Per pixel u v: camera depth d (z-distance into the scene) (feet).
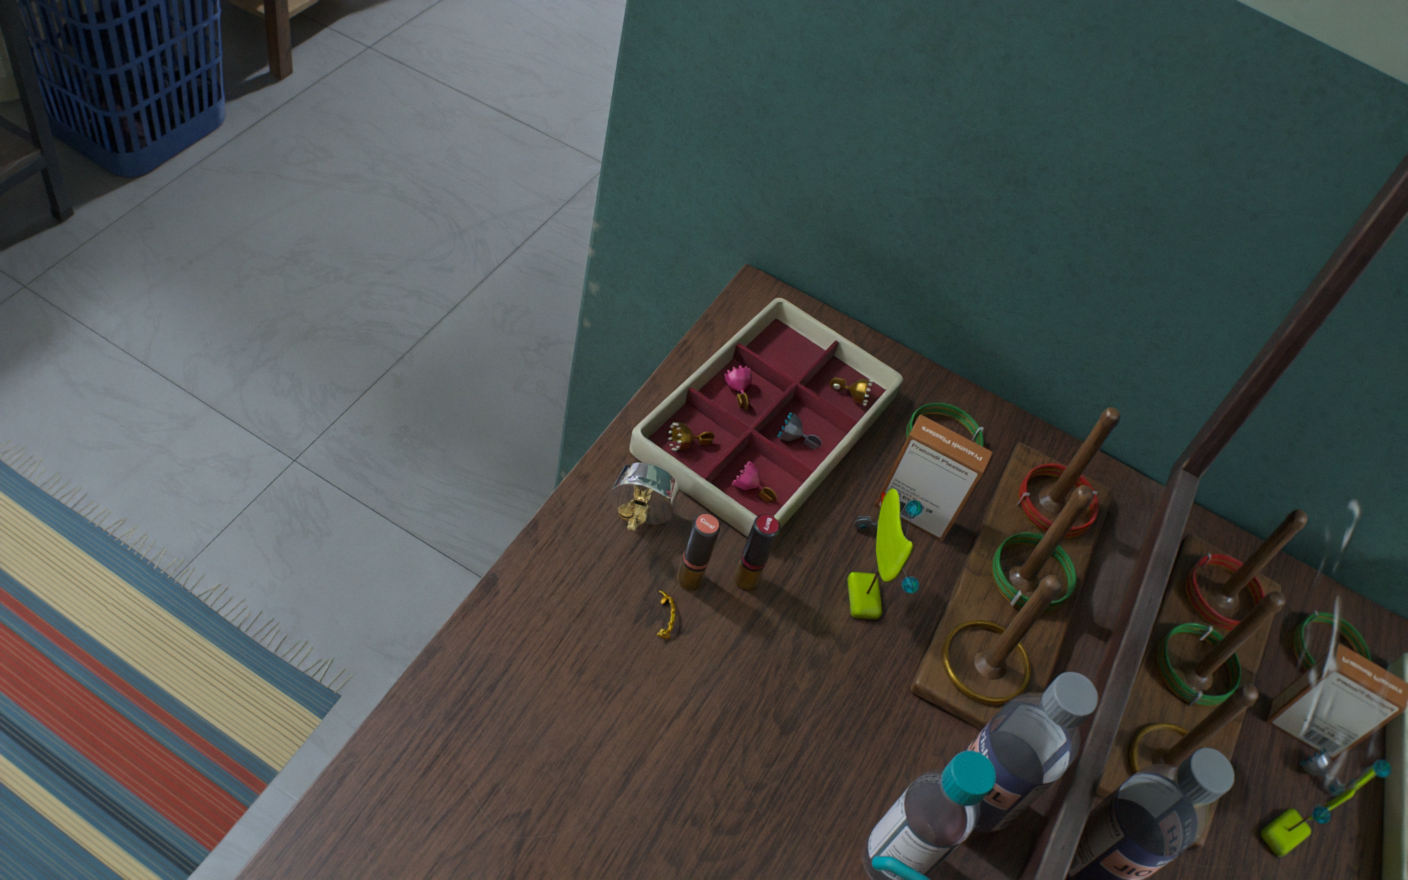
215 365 6.044
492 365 6.378
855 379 3.370
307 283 6.507
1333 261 2.466
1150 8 2.545
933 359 3.533
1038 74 2.785
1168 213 2.846
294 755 4.865
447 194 7.152
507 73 8.015
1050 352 3.301
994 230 3.136
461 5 8.442
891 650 2.860
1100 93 2.737
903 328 3.514
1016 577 2.986
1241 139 2.631
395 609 5.379
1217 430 2.856
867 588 2.916
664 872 2.426
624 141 3.579
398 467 5.863
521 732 2.562
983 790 2.128
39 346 5.910
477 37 8.223
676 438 3.117
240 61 7.625
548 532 2.895
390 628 5.315
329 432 5.916
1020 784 2.320
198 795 4.665
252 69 7.592
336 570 5.445
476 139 7.521
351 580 5.427
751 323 3.341
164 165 6.893
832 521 3.070
